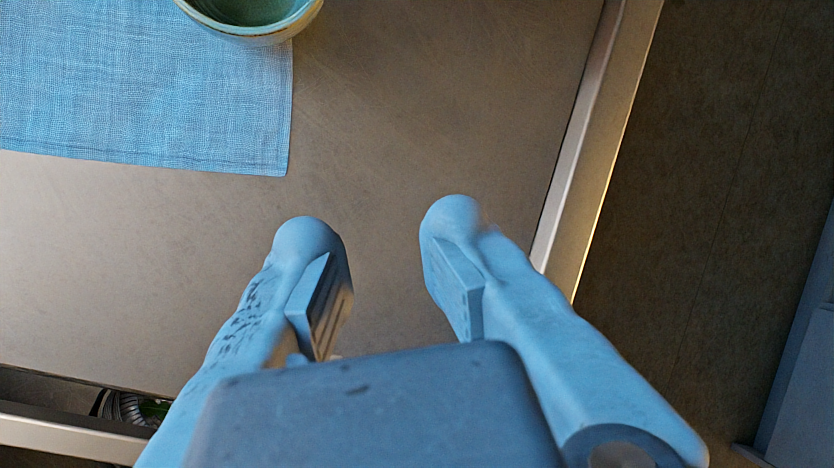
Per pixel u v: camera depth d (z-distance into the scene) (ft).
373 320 1.286
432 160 1.272
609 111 1.287
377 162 1.250
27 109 1.107
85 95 1.124
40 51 1.101
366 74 1.225
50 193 1.134
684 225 4.545
